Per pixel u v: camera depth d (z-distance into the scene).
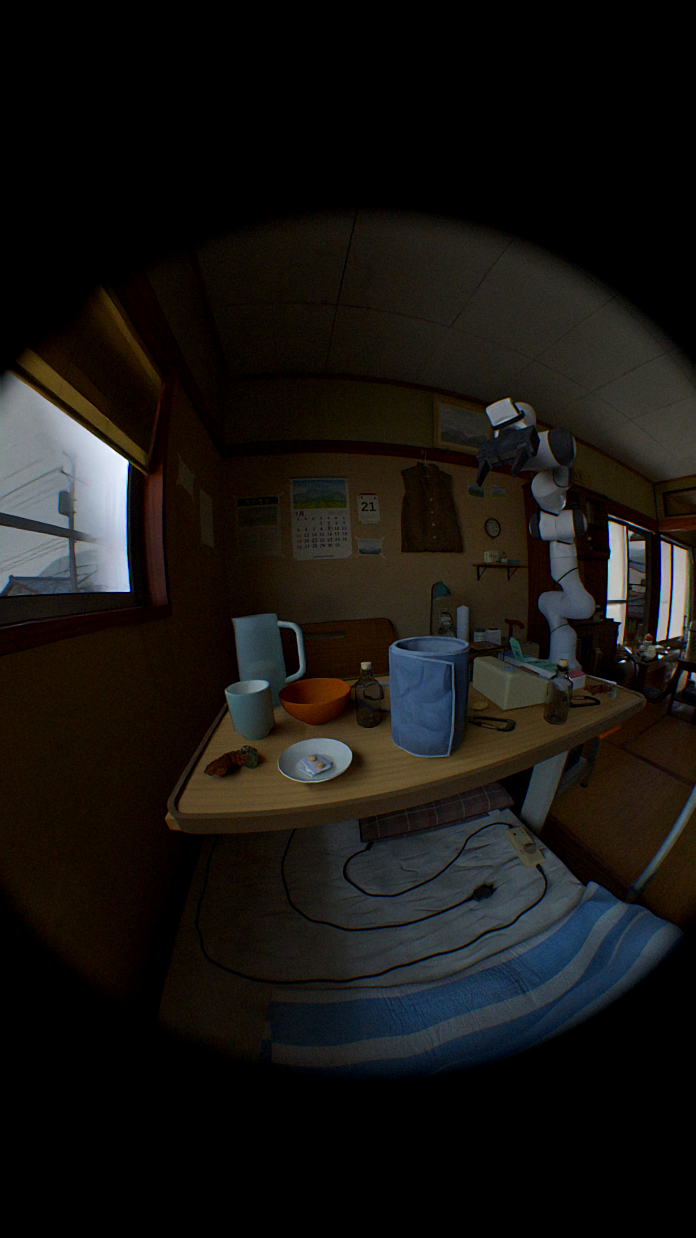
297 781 0.288
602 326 0.547
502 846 0.480
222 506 1.313
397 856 0.500
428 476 1.467
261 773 0.302
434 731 0.301
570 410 1.329
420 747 0.315
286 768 0.295
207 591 1.082
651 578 2.370
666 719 1.278
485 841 0.505
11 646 0.193
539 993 0.164
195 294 0.490
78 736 0.312
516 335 0.806
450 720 0.291
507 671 0.412
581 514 0.702
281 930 0.333
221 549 1.311
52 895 0.154
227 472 1.289
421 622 1.686
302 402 1.279
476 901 0.364
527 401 1.364
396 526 1.543
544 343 0.803
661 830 0.586
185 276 0.379
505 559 1.600
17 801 0.166
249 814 0.227
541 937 0.247
